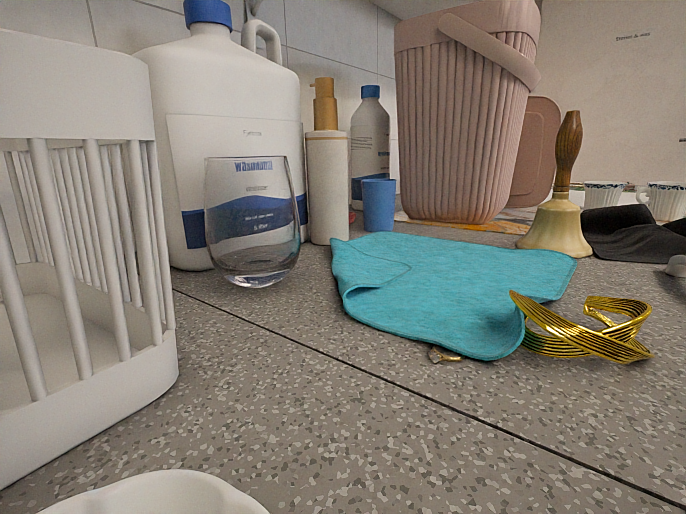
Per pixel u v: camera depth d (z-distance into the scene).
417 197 0.581
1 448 0.125
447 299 0.282
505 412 0.163
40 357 0.210
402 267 0.353
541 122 0.609
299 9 0.603
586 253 0.388
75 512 0.065
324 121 0.423
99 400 0.150
